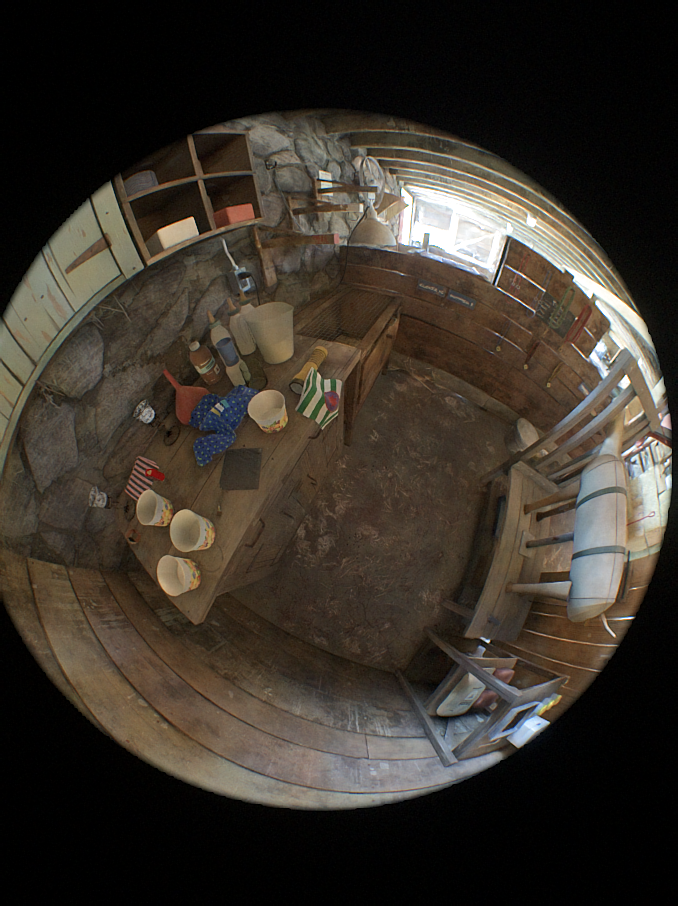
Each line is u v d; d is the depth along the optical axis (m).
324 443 0.927
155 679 0.182
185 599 0.360
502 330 0.812
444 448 1.393
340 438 1.190
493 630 0.528
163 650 0.321
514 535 0.726
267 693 0.380
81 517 0.328
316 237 0.422
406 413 1.535
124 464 0.492
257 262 0.578
